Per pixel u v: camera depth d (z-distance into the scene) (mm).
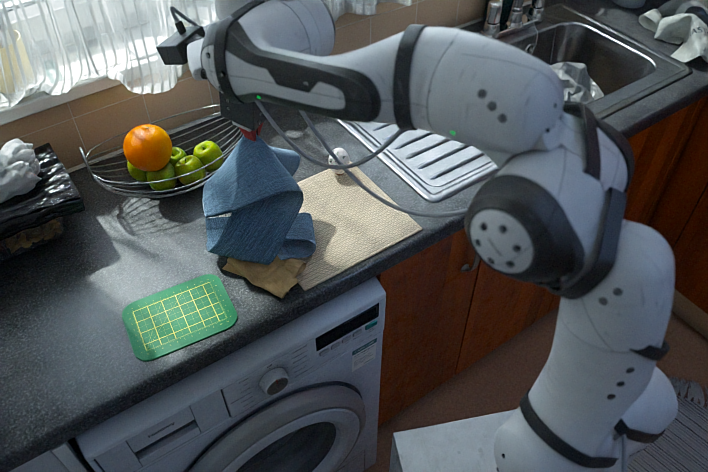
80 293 1071
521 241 537
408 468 1052
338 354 1210
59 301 1059
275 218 1085
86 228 1184
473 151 1358
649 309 567
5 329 1017
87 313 1041
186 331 1012
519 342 2071
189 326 1019
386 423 1868
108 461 979
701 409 1881
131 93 1282
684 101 1505
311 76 638
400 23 1605
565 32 1786
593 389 635
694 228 1867
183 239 1163
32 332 1013
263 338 1085
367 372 1348
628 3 1829
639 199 1819
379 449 1809
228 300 1057
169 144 1176
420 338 1499
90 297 1065
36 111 1161
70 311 1044
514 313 1780
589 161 565
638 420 711
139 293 1071
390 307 1310
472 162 1331
